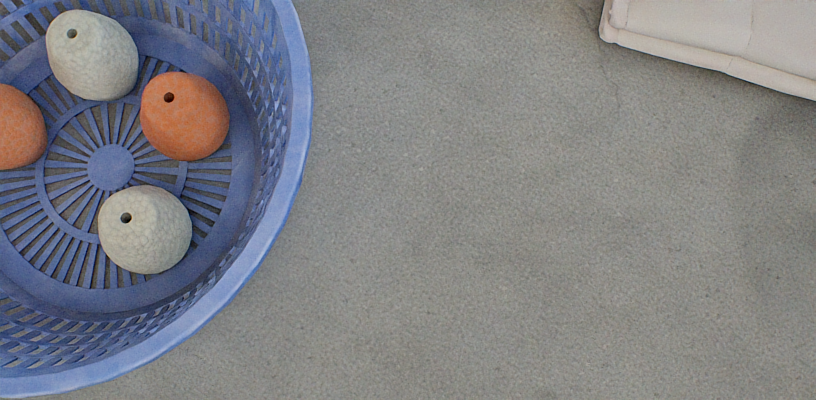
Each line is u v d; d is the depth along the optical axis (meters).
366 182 0.724
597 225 0.716
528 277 0.705
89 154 0.726
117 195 0.615
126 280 0.701
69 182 0.724
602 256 0.710
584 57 0.750
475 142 0.732
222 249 0.706
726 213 0.718
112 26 0.668
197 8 0.700
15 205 0.716
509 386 0.685
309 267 0.707
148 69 0.744
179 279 0.700
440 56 0.750
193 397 0.683
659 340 0.694
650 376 0.687
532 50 0.752
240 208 0.714
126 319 0.679
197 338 0.694
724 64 0.717
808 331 0.695
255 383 0.685
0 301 0.700
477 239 0.713
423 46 0.752
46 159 0.728
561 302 0.701
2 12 0.760
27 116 0.663
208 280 0.665
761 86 0.744
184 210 0.658
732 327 0.696
